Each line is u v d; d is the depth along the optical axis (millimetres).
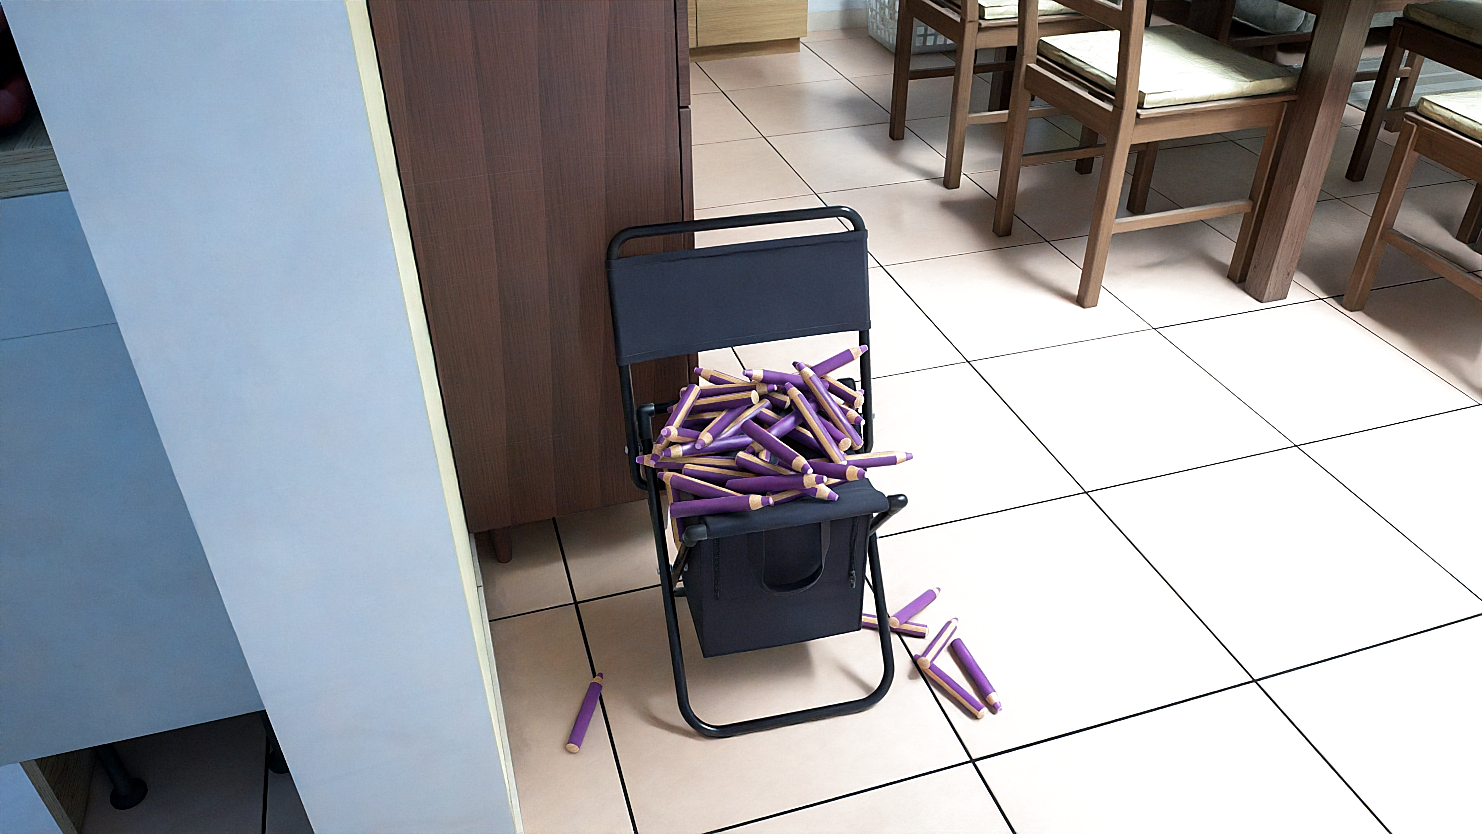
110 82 683
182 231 748
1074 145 3115
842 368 2142
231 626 1183
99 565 1093
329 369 838
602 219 1381
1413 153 2112
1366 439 1937
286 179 750
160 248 749
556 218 1362
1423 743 1389
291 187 754
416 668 1034
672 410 1391
